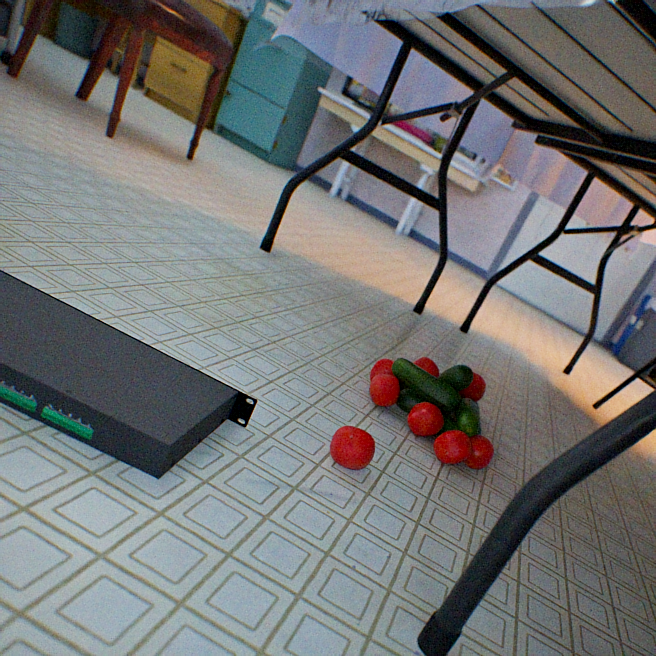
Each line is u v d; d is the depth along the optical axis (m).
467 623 0.614
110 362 0.638
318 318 1.321
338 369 1.095
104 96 2.811
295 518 0.628
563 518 0.996
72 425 0.559
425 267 3.108
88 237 1.059
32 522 0.457
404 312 1.836
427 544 0.712
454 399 0.985
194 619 0.452
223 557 0.525
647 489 1.417
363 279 1.980
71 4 3.988
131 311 0.877
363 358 1.226
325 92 3.698
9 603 0.391
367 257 2.440
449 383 1.005
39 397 0.552
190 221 1.521
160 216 1.421
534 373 2.006
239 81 3.701
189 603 0.463
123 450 0.565
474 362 1.703
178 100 3.686
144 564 0.475
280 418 0.811
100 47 2.281
